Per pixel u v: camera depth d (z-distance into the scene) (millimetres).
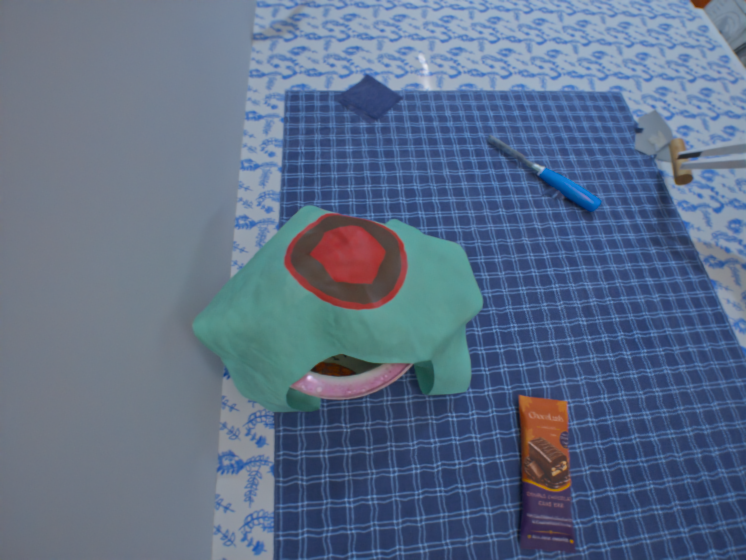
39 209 209
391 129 704
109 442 259
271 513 443
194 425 402
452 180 664
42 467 201
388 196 641
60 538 209
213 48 528
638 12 934
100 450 249
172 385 359
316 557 428
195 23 462
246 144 668
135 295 304
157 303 340
